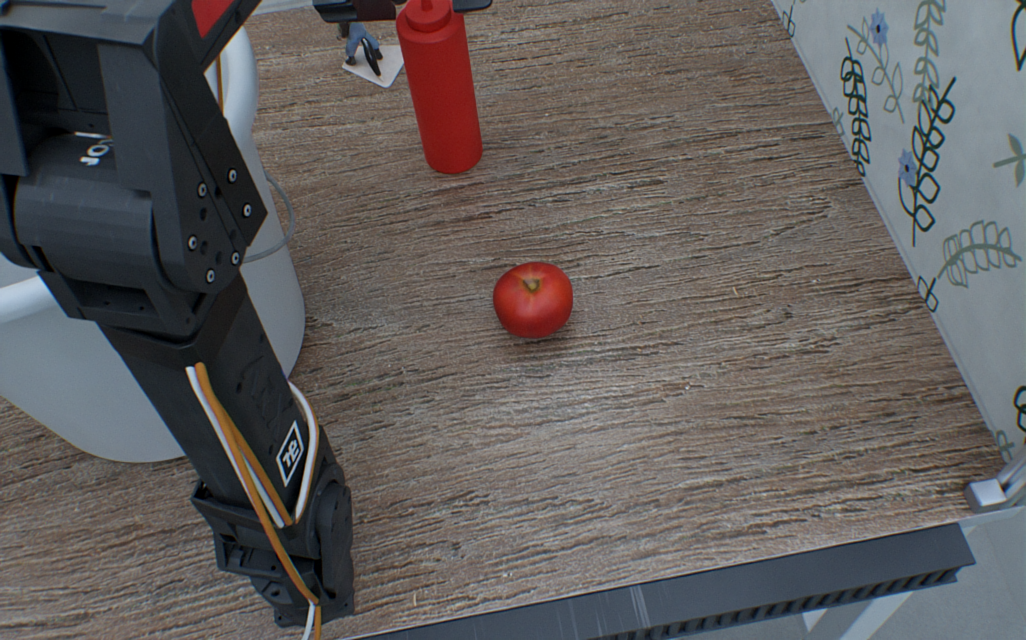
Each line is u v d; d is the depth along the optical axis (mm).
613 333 765
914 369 726
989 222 642
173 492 720
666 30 957
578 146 880
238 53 571
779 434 705
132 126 337
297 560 600
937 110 683
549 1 996
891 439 696
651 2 982
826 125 869
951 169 679
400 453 722
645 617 643
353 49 936
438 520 690
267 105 944
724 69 920
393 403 746
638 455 705
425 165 883
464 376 754
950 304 717
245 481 451
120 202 356
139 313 394
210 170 367
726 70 919
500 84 934
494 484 701
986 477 674
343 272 822
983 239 654
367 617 655
